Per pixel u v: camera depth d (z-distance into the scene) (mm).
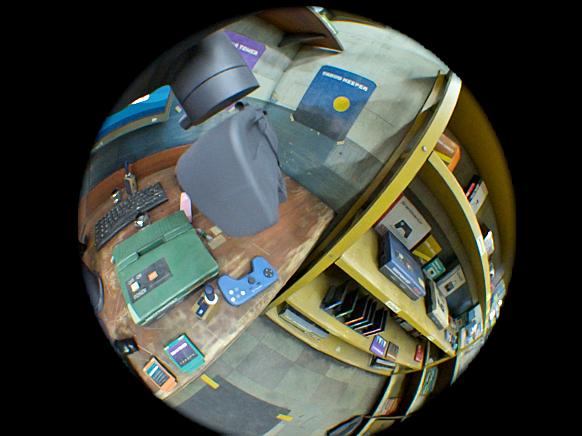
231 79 61
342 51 277
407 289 377
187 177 62
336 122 550
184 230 270
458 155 202
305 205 673
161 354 99
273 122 692
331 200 751
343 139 577
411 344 605
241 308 282
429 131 143
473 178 237
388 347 551
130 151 198
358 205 654
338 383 648
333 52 311
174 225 261
